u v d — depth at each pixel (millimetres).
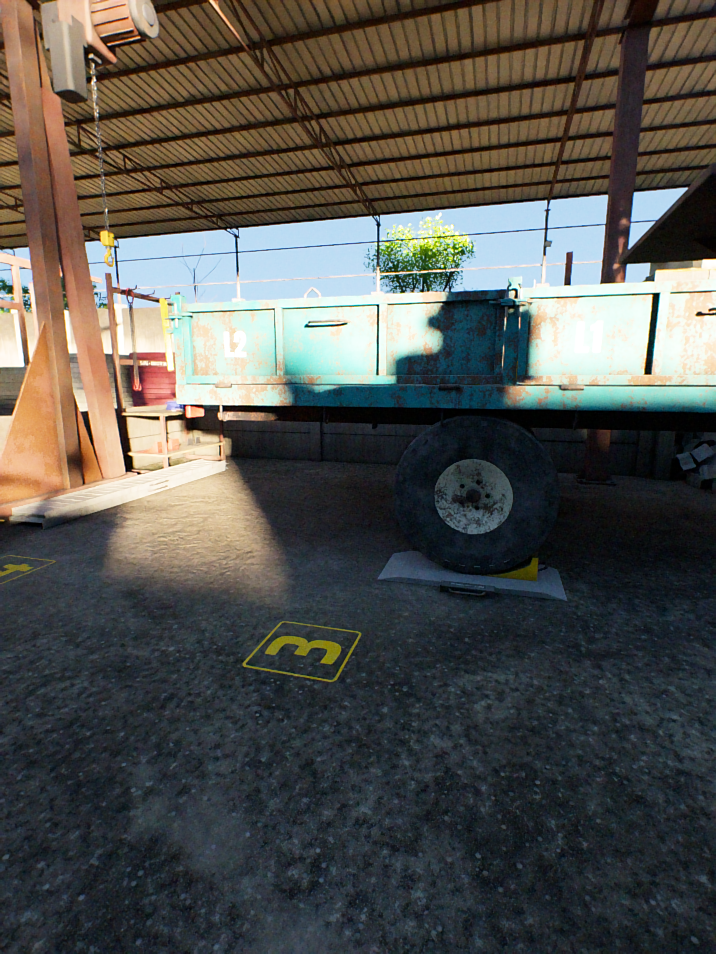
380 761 1119
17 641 1630
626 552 2489
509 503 2033
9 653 1559
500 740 1185
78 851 904
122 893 830
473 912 801
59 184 3269
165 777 1073
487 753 1143
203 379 2244
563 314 1819
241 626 1732
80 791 1036
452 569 2142
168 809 993
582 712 1286
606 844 919
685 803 1009
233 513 3207
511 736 1198
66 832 942
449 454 2057
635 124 3665
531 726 1233
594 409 1819
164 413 4350
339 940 761
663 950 748
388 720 1254
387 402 2027
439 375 1956
